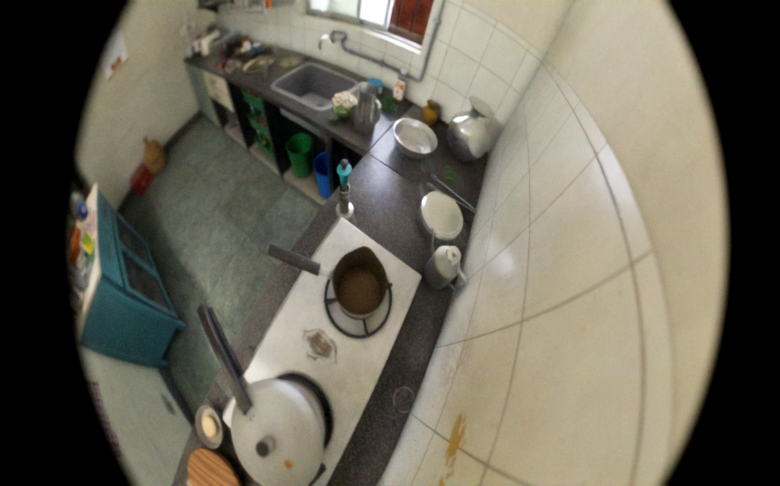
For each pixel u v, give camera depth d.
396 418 0.511
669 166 0.076
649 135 0.108
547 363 0.194
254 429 0.221
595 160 0.222
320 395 0.415
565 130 0.346
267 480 0.191
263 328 0.518
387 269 0.600
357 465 0.425
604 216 0.181
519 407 0.200
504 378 0.261
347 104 0.911
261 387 0.263
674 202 0.069
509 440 0.181
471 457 0.220
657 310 0.072
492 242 0.575
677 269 0.058
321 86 1.304
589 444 0.085
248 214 1.467
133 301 0.447
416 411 0.494
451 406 0.356
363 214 0.774
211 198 1.411
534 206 0.400
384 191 0.845
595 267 0.175
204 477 0.221
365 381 0.459
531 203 0.420
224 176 1.539
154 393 0.477
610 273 0.147
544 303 0.253
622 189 0.153
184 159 1.465
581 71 0.314
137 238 0.774
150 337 0.588
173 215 1.207
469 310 0.521
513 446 0.169
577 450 0.093
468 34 0.792
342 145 1.160
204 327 0.264
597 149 0.221
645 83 0.104
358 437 0.464
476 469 0.196
